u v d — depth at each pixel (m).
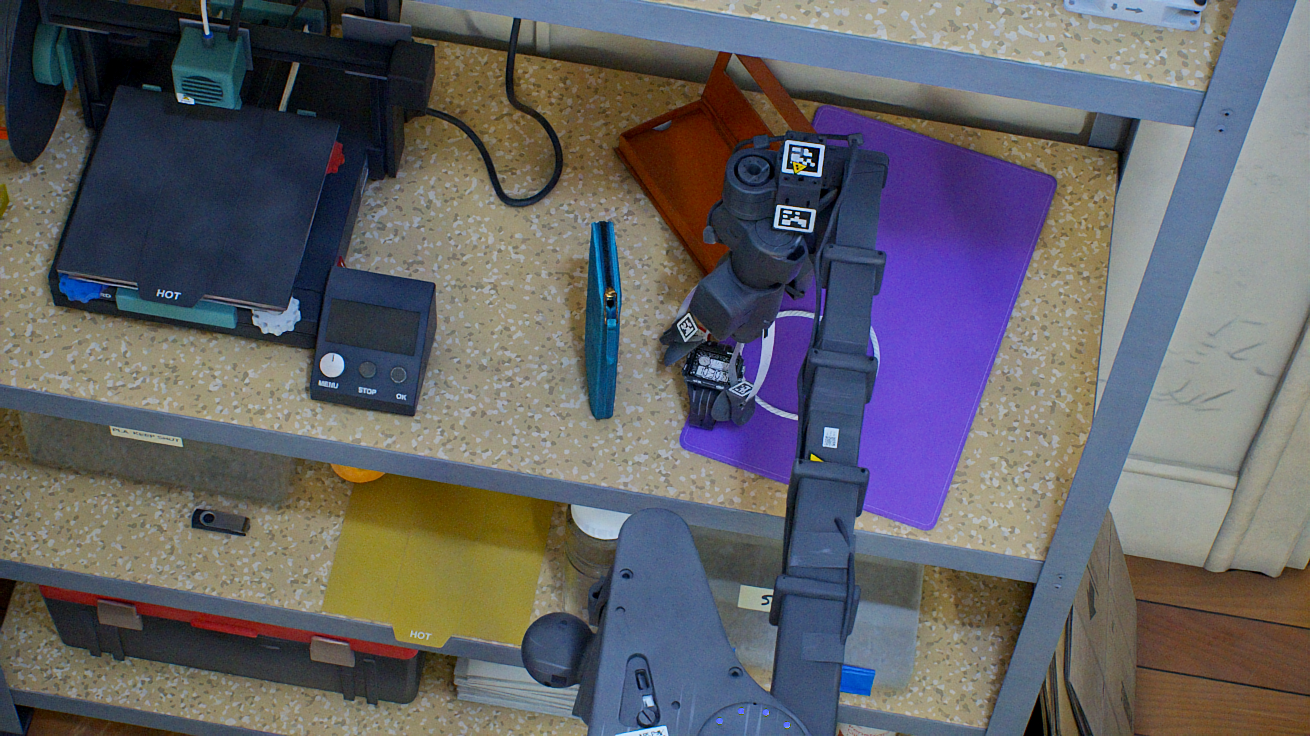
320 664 3.006
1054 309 2.607
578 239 2.622
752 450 2.507
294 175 2.512
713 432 2.514
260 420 2.503
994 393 2.556
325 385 2.486
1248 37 1.851
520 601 2.802
